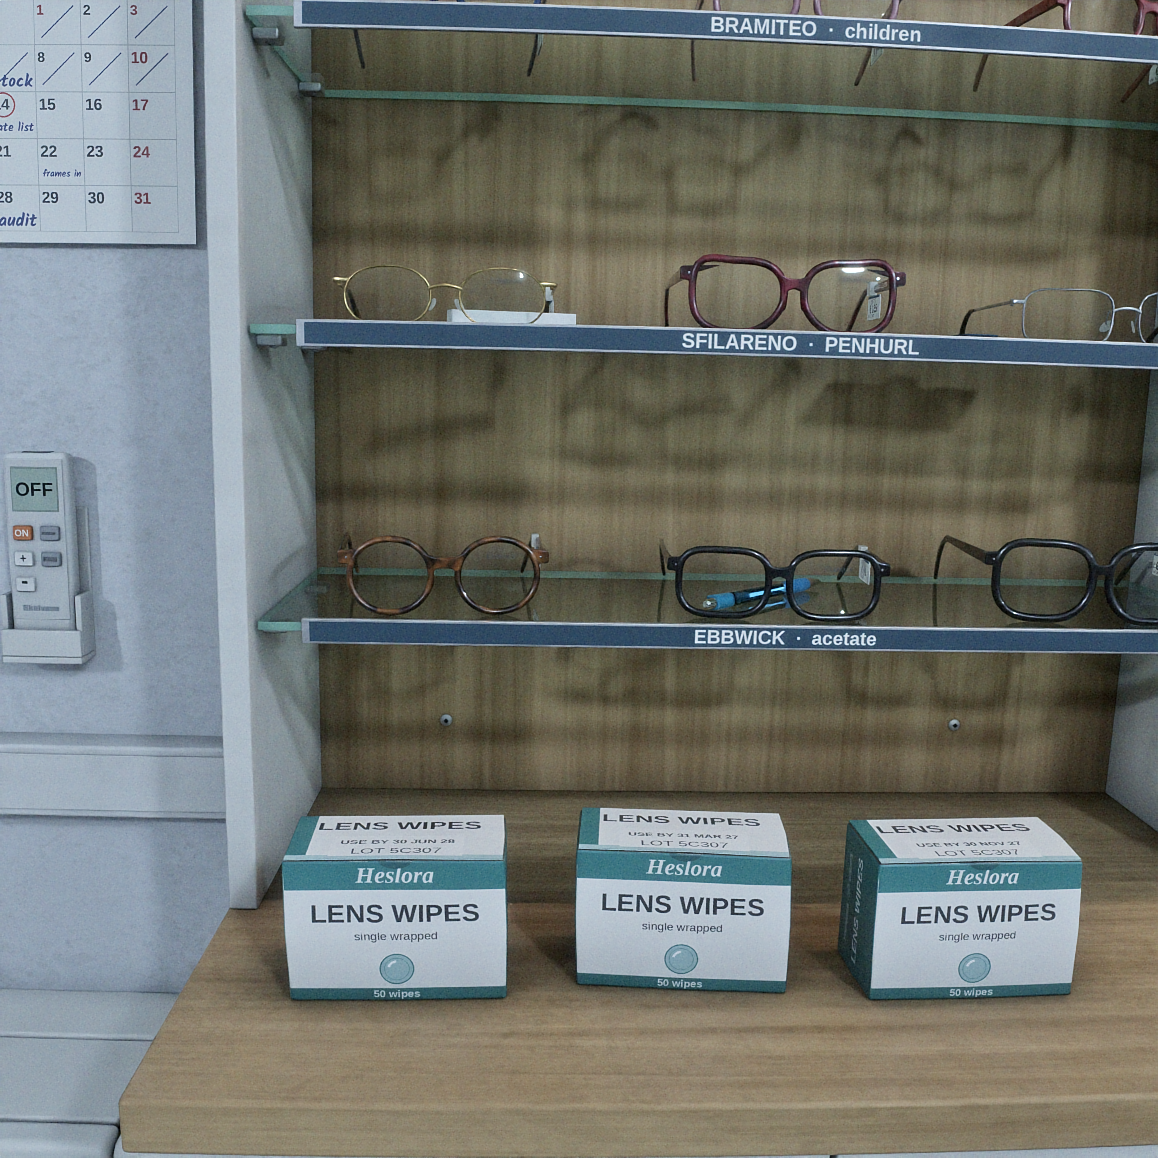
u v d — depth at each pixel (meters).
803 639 0.701
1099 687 0.928
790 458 0.885
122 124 0.853
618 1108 0.525
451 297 0.855
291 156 0.765
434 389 0.867
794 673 0.916
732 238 0.854
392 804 0.889
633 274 0.856
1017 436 0.889
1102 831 0.862
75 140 0.853
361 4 0.627
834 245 0.858
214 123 0.625
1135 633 0.708
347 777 0.919
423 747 0.917
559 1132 0.526
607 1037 0.580
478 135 0.835
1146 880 0.775
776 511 0.892
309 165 0.824
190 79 0.849
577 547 0.892
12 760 0.909
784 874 0.613
